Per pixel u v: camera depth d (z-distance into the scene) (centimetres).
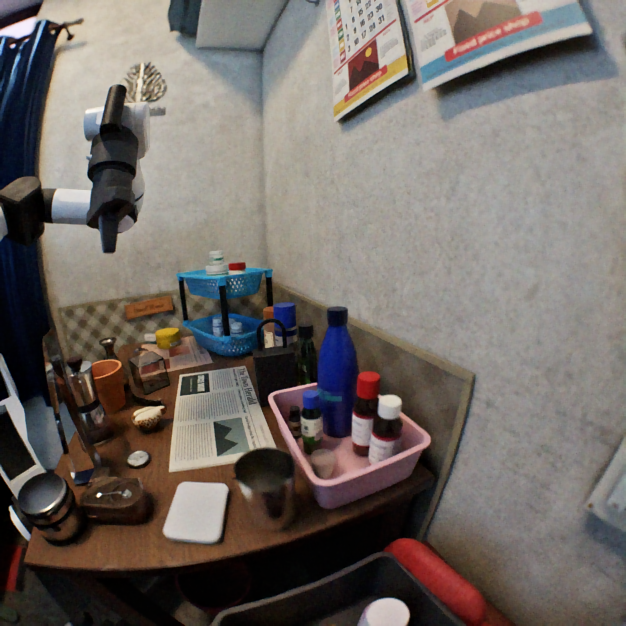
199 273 99.3
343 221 56.7
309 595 22.2
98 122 32.4
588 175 14.9
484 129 23.8
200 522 28.1
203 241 105.0
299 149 71.5
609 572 8.4
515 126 20.2
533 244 22.2
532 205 21.3
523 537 21.4
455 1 17.1
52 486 22.3
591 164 14.2
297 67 63.7
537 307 22.7
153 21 68.9
